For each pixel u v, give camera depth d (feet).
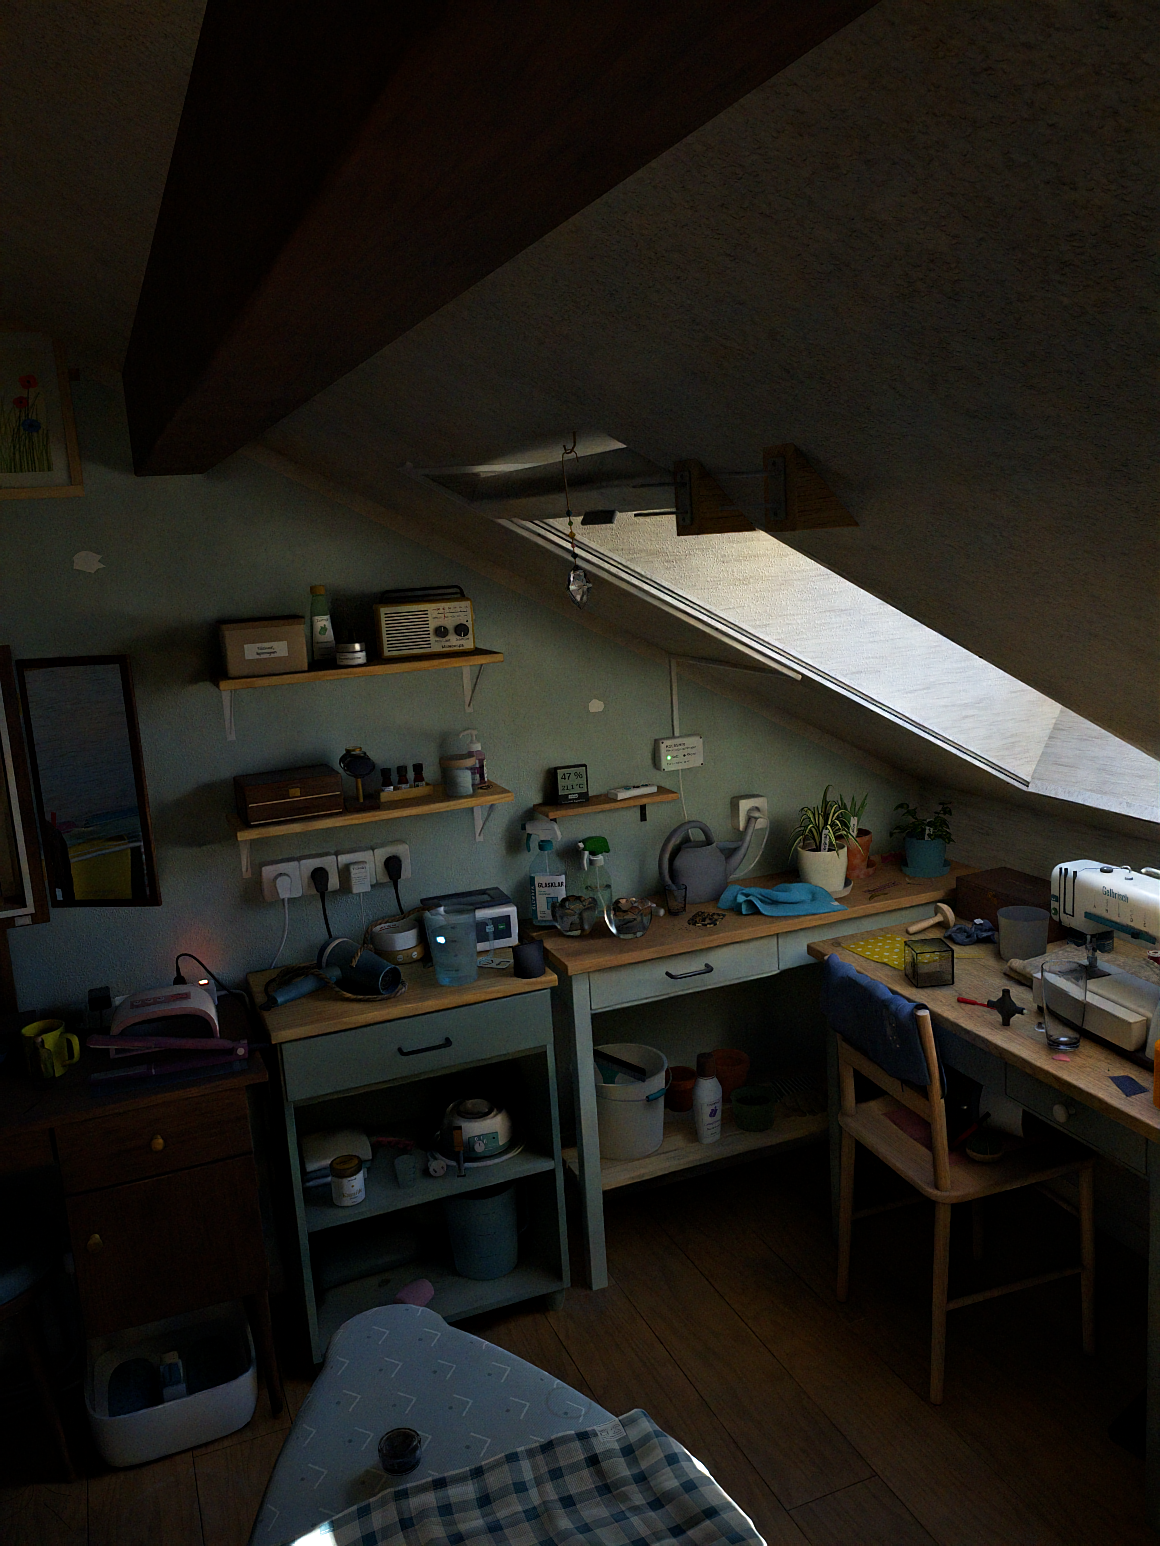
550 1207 8.994
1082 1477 7.176
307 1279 8.189
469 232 2.175
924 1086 7.704
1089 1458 7.315
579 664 9.625
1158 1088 6.429
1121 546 3.512
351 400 5.938
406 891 9.371
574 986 8.777
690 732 10.083
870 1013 7.803
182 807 8.657
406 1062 8.159
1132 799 8.102
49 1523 7.325
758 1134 9.698
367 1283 9.066
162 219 4.257
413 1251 9.179
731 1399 7.994
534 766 9.612
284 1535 3.488
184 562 8.419
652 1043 10.392
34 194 4.806
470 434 5.571
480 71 1.423
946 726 8.610
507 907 9.016
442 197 1.940
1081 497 3.294
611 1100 9.298
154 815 8.594
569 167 1.823
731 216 2.635
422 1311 4.460
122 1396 8.259
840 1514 7.022
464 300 3.870
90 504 8.144
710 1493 3.519
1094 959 7.629
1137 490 3.100
